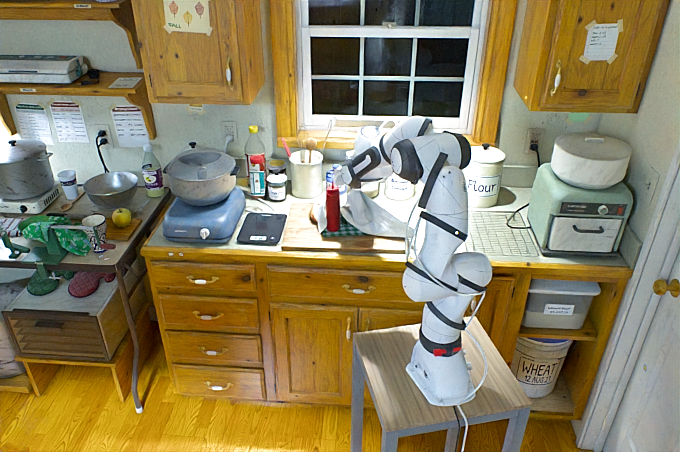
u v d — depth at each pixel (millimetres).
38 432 2514
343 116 2523
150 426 2536
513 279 2053
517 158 2468
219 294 2237
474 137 2437
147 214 2453
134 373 2531
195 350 2384
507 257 2045
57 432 2513
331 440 2462
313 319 2244
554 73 1945
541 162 2468
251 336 2321
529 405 1565
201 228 2094
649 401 2022
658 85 1869
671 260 1876
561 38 1884
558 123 2370
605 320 2128
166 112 2509
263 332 2322
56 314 2373
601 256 2022
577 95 1977
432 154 1429
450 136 1469
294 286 2156
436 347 1573
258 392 2483
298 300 2216
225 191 2132
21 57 2313
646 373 2042
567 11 1839
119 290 2563
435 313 1541
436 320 1539
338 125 2546
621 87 1949
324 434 2489
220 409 2615
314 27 2337
